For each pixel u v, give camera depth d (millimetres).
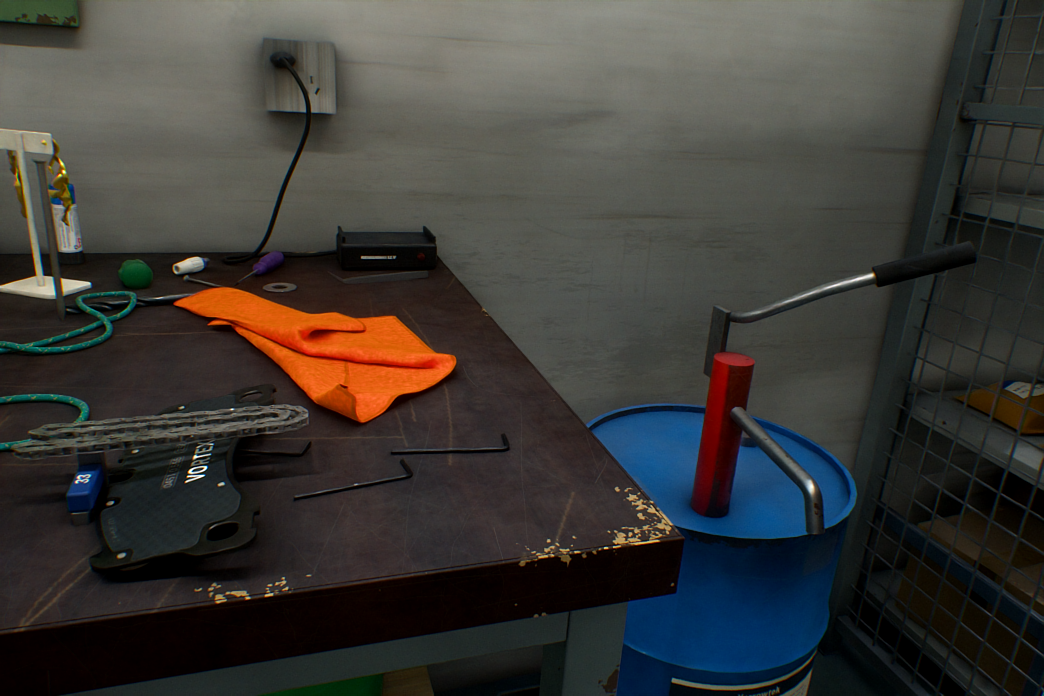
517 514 457
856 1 1207
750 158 1244
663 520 462
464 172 1107
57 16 881
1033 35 1334
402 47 1024
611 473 513
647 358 1316
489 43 1057
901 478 1618
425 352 693
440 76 1052
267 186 1031
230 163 1008
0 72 898
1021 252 1502
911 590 1376
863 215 1353
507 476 500
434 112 1066
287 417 473
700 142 1207
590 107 1132
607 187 1184
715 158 1225
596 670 488
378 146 1058
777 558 909
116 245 999
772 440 836
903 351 1359
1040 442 1336
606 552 430
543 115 1115
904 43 1260
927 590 1486
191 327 733
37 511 429
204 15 941
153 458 472
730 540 896
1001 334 1563
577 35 1090
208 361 655
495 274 1176
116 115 949
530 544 429
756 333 1369
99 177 966
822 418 1489
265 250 1059
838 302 1403
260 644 381
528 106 1103
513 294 1197
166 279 883
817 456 1125
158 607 361
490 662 1441
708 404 914
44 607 356
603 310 1257
